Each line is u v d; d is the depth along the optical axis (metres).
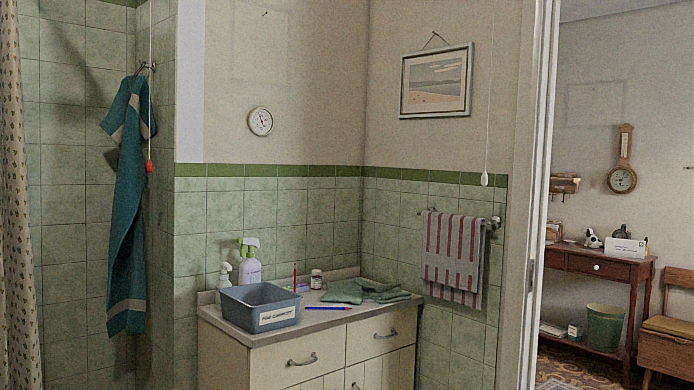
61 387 1.869
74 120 1.825
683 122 2.925
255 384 1.496
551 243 3.330
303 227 2.053
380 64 2.168
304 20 1.976
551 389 2.880
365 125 2.250
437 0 1.920
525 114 1.634
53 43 1.758
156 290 1.829
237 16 1.778
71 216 1.846
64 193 1.823
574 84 3.417
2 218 1.074
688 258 2.922
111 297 1.773
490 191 1.756
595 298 3.344
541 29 1.594
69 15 1.784
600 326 3.058
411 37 2.027
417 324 2.034
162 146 1.745
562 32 3.471
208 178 1.750
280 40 1.909
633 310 2.878
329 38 2.069
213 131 1.754
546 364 3.251
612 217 3.248
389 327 1.887
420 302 1.965
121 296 1.815
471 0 1.802
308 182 2.051
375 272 2.218
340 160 2.167
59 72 1.779
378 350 1.856
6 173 1.079
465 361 1.855
